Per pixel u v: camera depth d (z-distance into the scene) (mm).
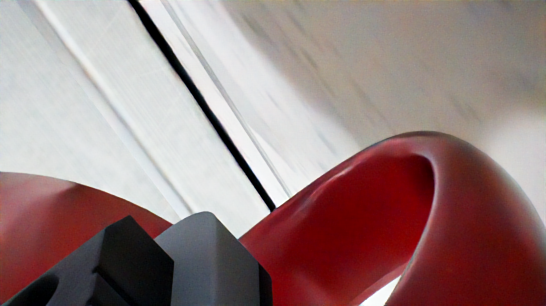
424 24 155
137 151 437
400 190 138
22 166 480
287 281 147
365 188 142
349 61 201
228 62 311
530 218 109
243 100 334
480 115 161
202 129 408
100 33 372
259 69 279
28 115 471
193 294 93
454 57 153
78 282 89
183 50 369
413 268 95
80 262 91
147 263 96
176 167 410
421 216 139
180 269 98
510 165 164
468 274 95
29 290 95
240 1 244
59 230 150
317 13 198
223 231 101
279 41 239
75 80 474
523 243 103
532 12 122
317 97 245
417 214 139
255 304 97
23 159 479
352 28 186
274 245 148
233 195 428
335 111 239
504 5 127
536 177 158
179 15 327
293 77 252
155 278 95
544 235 111
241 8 248
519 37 130
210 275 94
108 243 92
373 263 147
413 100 184
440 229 99
